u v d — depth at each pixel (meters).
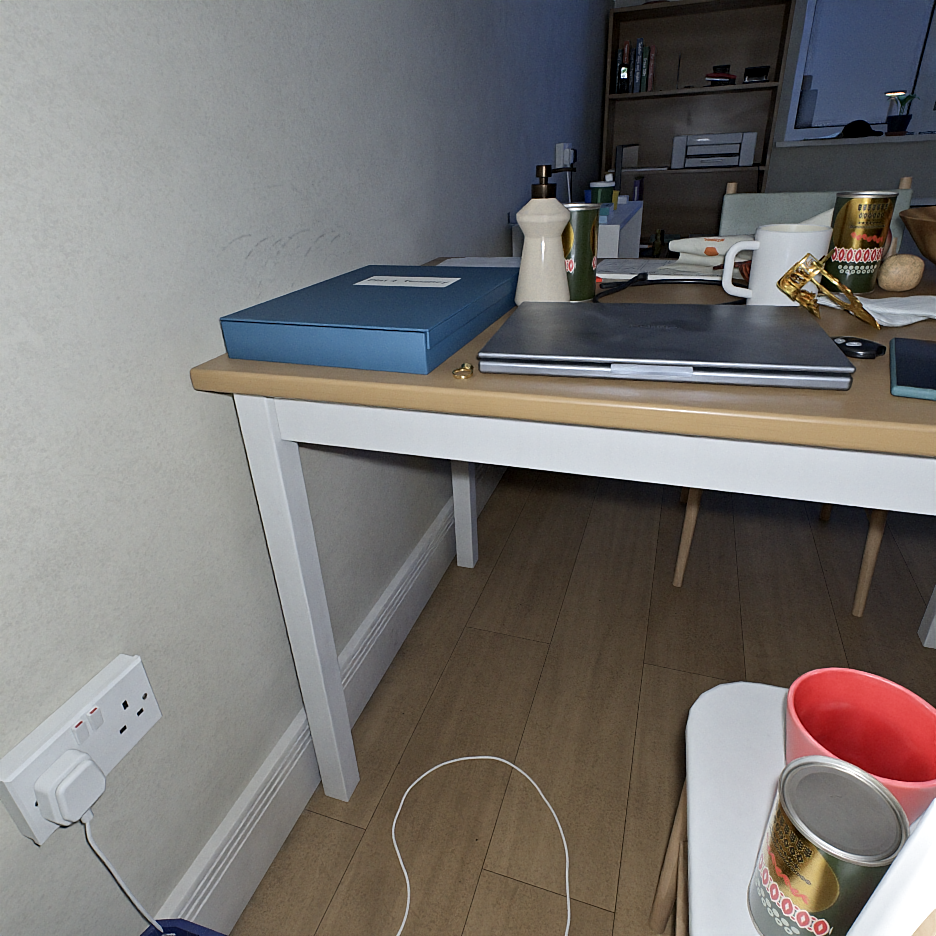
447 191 1.318
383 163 1.039
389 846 0.931
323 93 0.855
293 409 0.688
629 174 2.806
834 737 0.514
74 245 0.535
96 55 0.534
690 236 3.335
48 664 0.556
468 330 0.692
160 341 0.635
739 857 0.461
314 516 0.956
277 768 0.903
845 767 0.393
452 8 1.236
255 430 0.703
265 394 0.639
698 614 1.352
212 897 0.791
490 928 0.826
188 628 0.720
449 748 1.079
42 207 0.505
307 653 0.856
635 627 1.325
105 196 0.557
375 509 1.158
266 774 0.881
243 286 0.744
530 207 0.750
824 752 0.430
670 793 0.985
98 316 0.564
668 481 0.577
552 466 0.611
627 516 1.720
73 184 0.528
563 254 0.782
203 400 0.702
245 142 0.720
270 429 0.695
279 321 0.640
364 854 0.922
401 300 0.701
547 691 1.181
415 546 1.372
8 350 0.492
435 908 0.851
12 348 0.495
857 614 1.318
